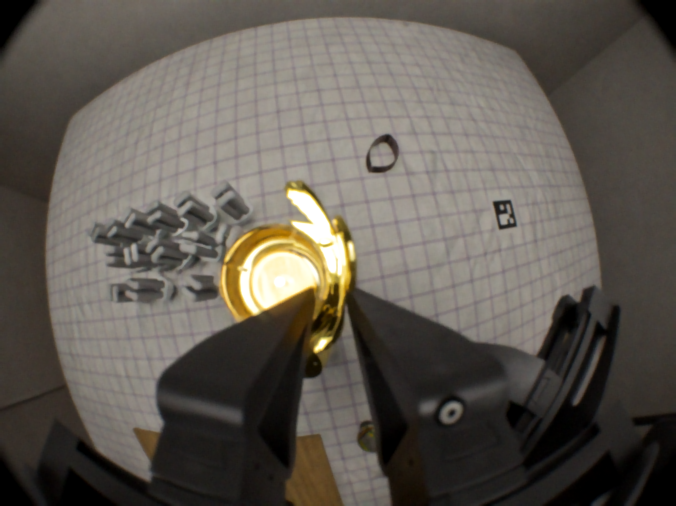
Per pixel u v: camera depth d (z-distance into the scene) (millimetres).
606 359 55
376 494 318
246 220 322
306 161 363
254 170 355
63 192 313
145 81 355
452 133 391
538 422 64
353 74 387
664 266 328
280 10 457
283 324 66
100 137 334
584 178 822
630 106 324
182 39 437
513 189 393
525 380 65
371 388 71
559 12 262
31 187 529
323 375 337
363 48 397
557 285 386
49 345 649
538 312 375
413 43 412
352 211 361
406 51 406
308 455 309
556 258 391
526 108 426
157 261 239
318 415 330
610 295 721
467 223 376
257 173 355
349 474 321
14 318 378
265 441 59
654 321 371
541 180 405
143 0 210
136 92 351
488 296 368
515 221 386
